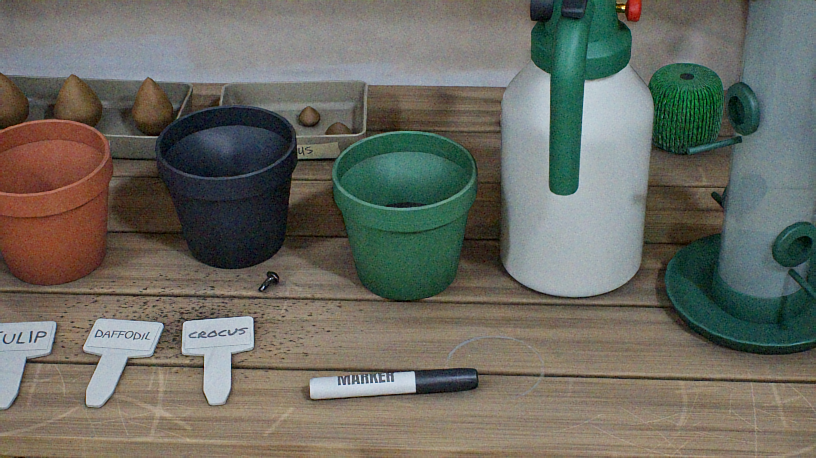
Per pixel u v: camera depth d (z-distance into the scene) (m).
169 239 1.405
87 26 1.658
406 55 1.653
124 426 1.200
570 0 1.145
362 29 1.638
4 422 1.207
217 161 1.401
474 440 1.178
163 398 1.226
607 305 1.316
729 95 1.191
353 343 1.277
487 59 1.649
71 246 1.327
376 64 1.662
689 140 1.485
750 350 1.250
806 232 1.223
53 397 1.230
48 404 1.223
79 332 1.297
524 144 1.248
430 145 1.344
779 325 1.276
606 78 1.226
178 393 1.231
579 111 1.161
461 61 1.653
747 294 1.268
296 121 1.563
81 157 1.378
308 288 1.340
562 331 1.284
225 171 1.406
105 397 1.223
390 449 1.175
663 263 1.358
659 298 1.317
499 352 1.263
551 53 1.214
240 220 1.325
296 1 1.624
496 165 1.496
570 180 1.199
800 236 1.222
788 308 1.273
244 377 1.245
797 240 1.234
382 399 1.219
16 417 1.211
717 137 1.529
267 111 1.377
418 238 1.269
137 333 1.288
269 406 1.215
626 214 1.280
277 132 1.381
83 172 1.381
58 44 1.673
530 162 1.253
